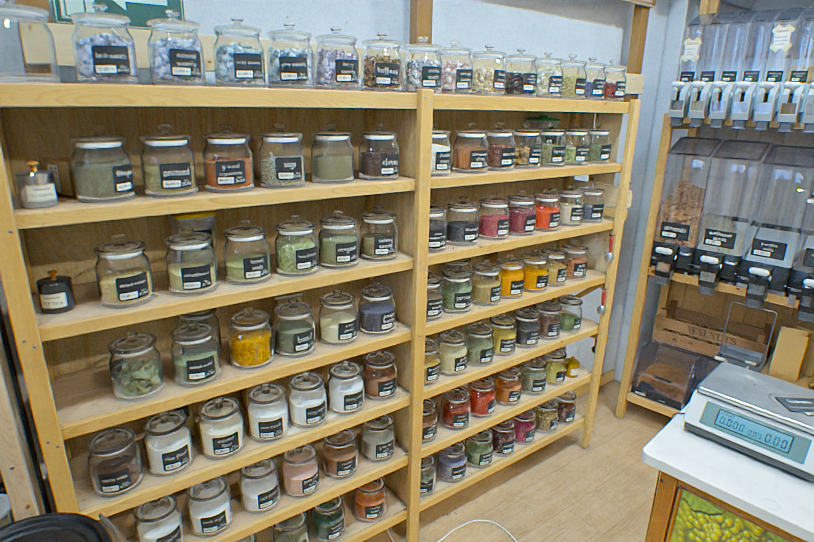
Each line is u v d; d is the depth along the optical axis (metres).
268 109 1.604
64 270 1.392
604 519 2.225
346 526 1.949
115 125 1.374
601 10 2.416
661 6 2.680
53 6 1.172
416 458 1.940
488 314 2.001
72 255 1.394
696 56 2.297
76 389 1.380
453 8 1.936
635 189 2.974
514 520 2.216
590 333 2.470
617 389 3.276
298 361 1.564
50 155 1.306
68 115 1.306
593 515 2.248
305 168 1.727
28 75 1.178
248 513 1.659
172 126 1.457
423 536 2.124
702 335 2.767
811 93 1.977
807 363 2.399
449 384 1.975
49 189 1.116
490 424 2.194
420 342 1.794
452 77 1.674
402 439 1.998
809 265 2.163
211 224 1.594
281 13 1.579
